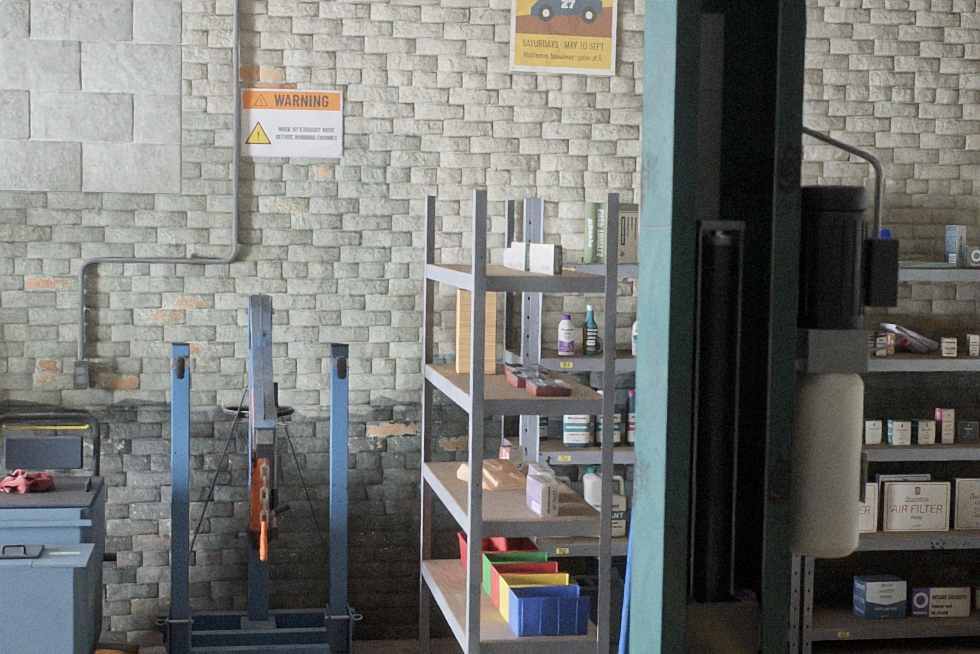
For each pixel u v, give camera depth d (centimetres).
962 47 689.8
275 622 622.9
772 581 348.6
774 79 358.4
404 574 663.9
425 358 589.7
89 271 632.9
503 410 474.1
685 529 344.2
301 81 642.0
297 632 609.3
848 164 684.7
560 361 621.8
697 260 351.7
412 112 650.6
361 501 658.6
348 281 650.9
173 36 632.1
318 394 652.4
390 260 653.5
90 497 561.2
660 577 344.9
